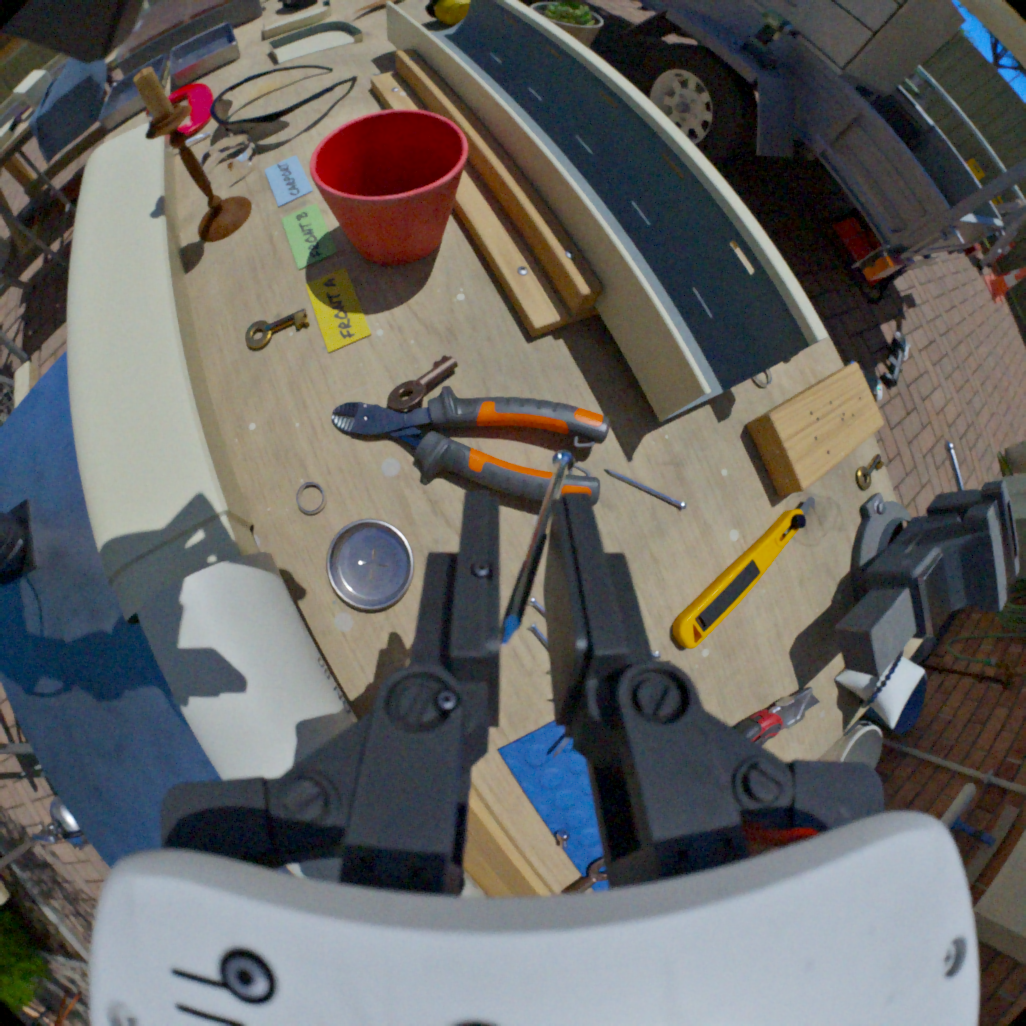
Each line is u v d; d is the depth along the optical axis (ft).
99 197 0.620
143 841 0.848
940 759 2.884
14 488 0.864
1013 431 5.954
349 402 0.942
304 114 0.995
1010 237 5.339
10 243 2.921
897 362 4.786
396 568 0.948
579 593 0.225
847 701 1.114
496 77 1.047
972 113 4.041
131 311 0.661
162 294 0.693
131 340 0.658
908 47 1.154
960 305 5.862
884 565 0.986
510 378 1.021
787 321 0.860
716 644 1.049
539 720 0.970
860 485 1.160
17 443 0.874
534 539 0.302
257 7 0.913
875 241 4.556
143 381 0.663
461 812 0.197
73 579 0.905
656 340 0.850
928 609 0.821
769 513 1.101
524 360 1.029
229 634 0.557
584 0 5.061
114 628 0.925
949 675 3.927
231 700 0.531
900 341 4.940
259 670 0.570
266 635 0.603
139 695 0.921
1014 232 4.924
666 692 0.189
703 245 0.965
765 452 1.077
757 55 2.294
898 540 1.045
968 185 2.817
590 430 0.932
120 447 0.631
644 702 0.182
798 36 1.898
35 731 0.797
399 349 0.988
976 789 2.167
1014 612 3.609
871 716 4.004
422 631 0.228
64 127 1.287
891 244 2.895
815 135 2.703
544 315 0.987
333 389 0.958
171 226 0.785
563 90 0.979
